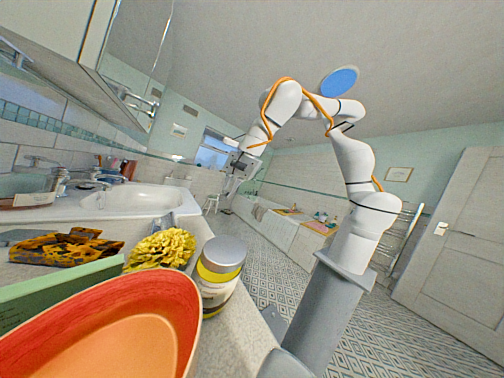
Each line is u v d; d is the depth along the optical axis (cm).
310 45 72.0
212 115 184.5
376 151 146.1
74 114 37.3
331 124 34.4
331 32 64.3
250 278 88.5
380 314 82.3
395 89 86.9
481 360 67.3
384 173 135.4
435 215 94.2
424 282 90.7
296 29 66.2
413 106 97.3
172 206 67.4
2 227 19.8
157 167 159.9
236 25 70.3
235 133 217.9
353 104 32.3
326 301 31.1
